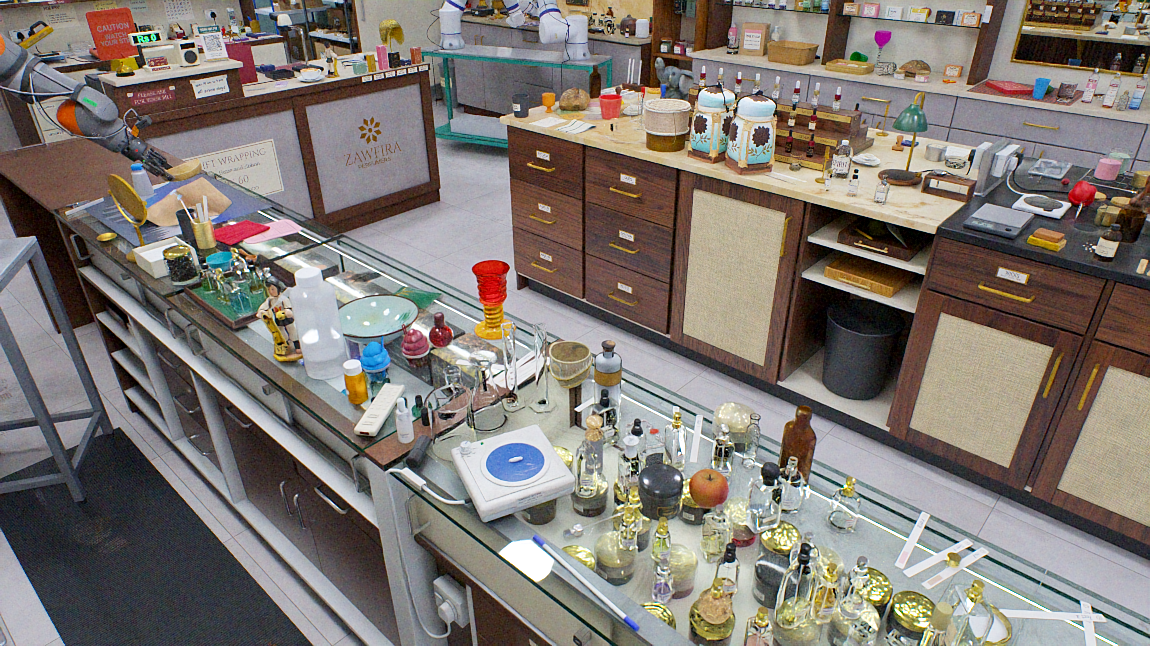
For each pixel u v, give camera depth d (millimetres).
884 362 2731
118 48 4124
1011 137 4016
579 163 3210
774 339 2853
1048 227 2241
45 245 3363
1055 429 2276
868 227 2610
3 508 2504
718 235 2856
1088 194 2344
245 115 3862
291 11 8308
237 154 3916
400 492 1451
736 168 2704
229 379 2018
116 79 3361
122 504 2517
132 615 2124
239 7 5912
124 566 2282
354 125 4376
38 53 4799
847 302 2877
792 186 2574
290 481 1986
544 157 3343
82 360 2656
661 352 3348
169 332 2252
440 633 1713
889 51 4683
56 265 3424
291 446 1776
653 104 2923
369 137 4478
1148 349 2008
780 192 2581
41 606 2158
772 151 2666
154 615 2124
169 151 3661
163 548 2345
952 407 2465
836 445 2771
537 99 6326
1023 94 4007
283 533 2239
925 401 2524
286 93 3963
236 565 2283
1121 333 2038
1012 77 4279
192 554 2322
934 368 2457
